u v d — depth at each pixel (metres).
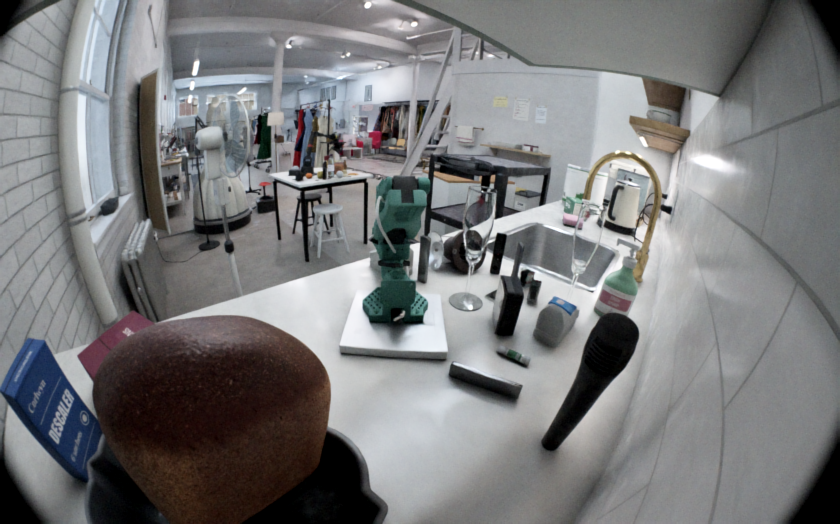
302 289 0.553
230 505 0.093
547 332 0.436
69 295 0.495
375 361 0.396
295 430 0.139
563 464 0.239
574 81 2.675
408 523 0.186
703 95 0.377
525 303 0.558
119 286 1.116
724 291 0.134
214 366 0.110
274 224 3.513
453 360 0.407
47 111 0.295
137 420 0.067
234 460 0.097
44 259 0.352
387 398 0.335
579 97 2.699
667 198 1.117
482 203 0.454
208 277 2.178
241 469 0.102
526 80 3.100
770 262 0.071
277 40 5.533
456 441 0.280
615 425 0.276
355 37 6.815
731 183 0.163
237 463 0.099
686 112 0.777
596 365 0.200
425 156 9.368
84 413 0.135
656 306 0.484
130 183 1.742
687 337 0.191
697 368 0.133
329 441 0.194
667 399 0.165
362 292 0.533
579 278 0.998
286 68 10.034
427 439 0.282
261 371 0.130
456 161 1.690
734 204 0.149
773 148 0.071
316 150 4.901
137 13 1.099
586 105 2.671
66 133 0.414
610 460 0.217
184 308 1.731
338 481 0.205
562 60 0.353
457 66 3.738
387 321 0.453
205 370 0.105
